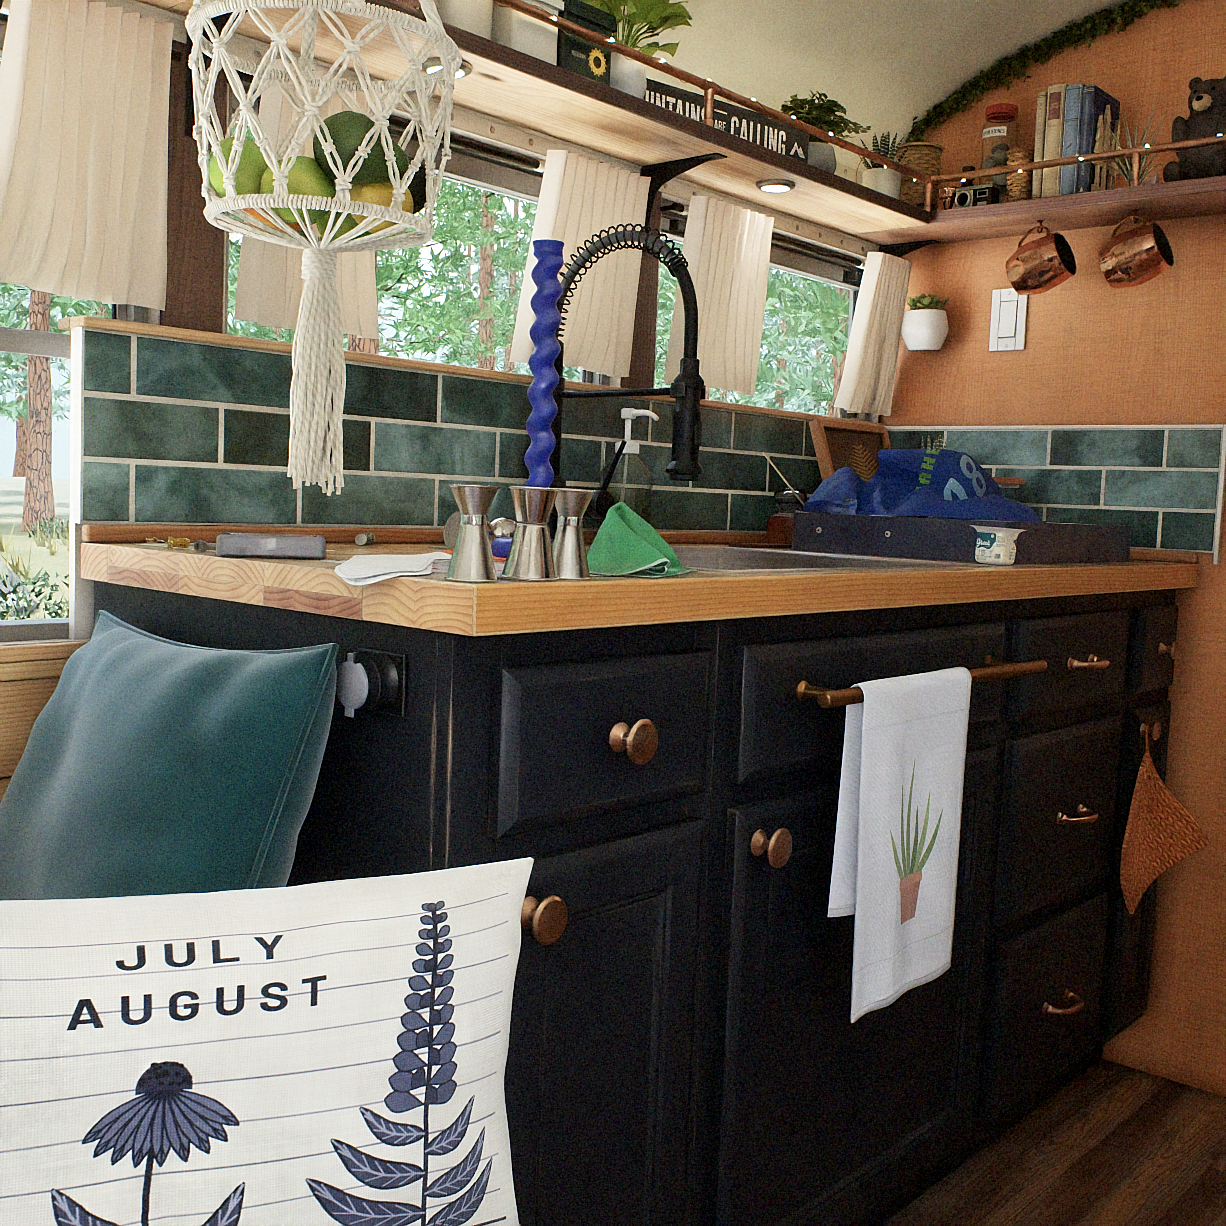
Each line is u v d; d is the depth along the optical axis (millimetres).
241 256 1510
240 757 1031
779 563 1947
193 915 789
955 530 1884
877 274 2455
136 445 1446
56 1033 718
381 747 1094
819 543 2039
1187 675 2248
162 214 1402
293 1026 776
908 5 2155
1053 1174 1944
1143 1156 2009
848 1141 1544
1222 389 2193
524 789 1075
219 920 791
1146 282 2270
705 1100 1339
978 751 1704
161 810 1037
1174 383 2245
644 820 1226
